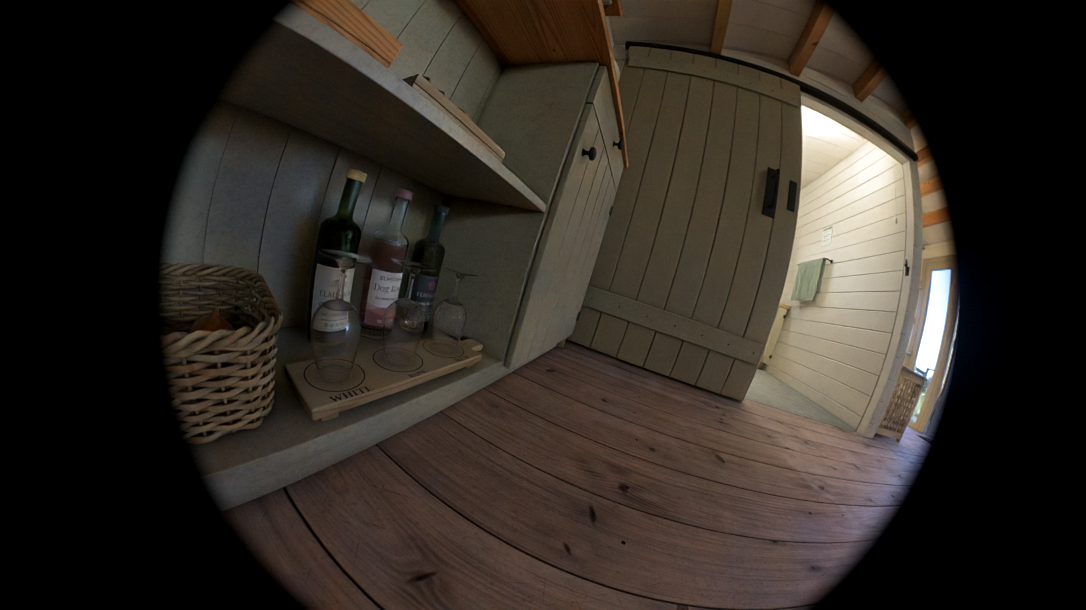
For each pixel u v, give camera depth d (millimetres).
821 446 595
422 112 186
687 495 354
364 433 260
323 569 92
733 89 924
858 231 1173
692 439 570
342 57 97
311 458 182
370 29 110
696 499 344
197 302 127
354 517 166
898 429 626
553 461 391
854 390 948
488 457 354
